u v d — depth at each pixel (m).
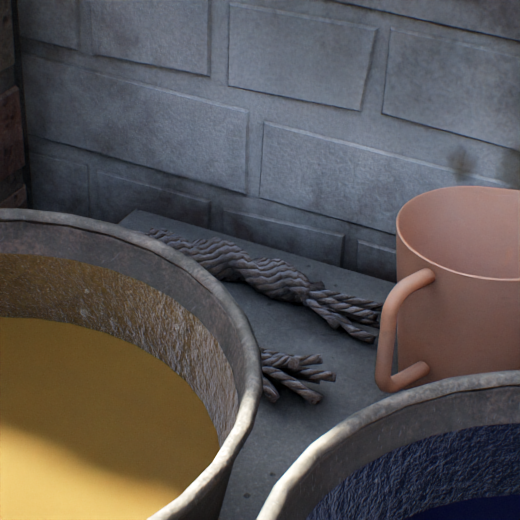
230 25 0.867
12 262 0.641
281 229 0.934
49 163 1.014
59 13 0.932
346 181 0.887
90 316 0.644
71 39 0.939
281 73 0.867
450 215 0.790
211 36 0.882
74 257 0.636
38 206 1.045
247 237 0.954
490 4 0.771
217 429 0.576
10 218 0.631
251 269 0.865
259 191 0.929
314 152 0.887
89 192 1.012
